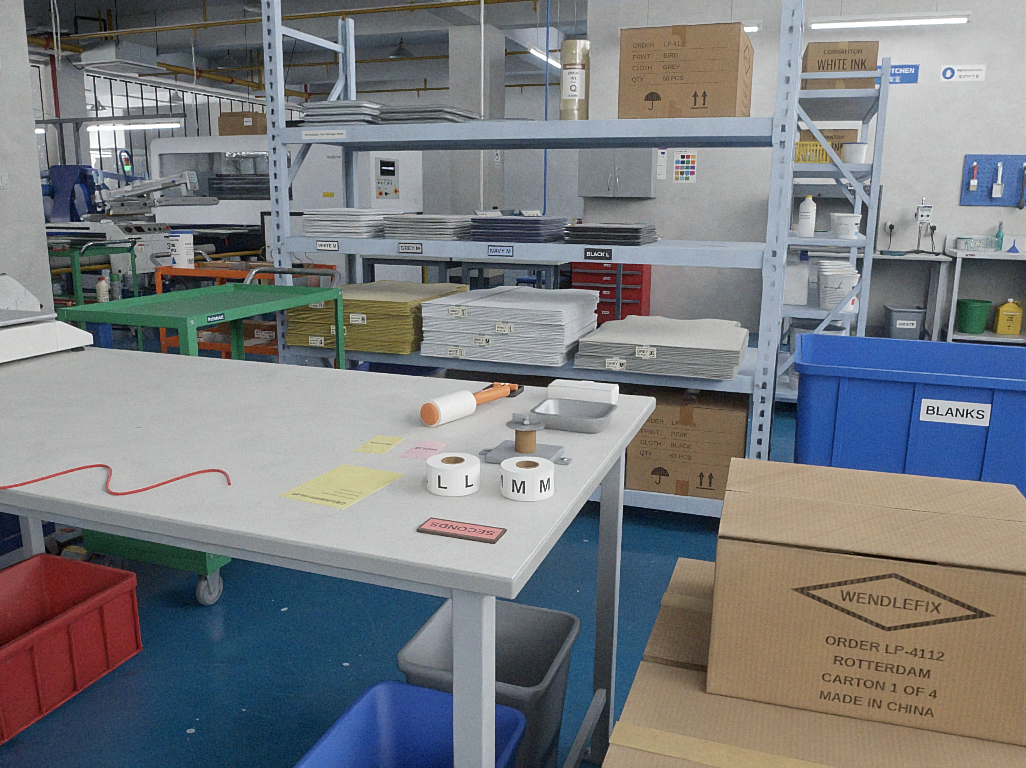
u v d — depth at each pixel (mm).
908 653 1066
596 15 7512
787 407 4865
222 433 1349
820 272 4620
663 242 3135
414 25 11267
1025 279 6774
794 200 7228
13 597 2152
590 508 3241
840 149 4935
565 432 1377
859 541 1085
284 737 1836
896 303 7156
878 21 6749
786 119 2572
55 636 1901
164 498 1055
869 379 2594
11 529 2544
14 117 4425
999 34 6474
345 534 950
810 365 2629
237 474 1150
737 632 1132
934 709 1070
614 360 2841
